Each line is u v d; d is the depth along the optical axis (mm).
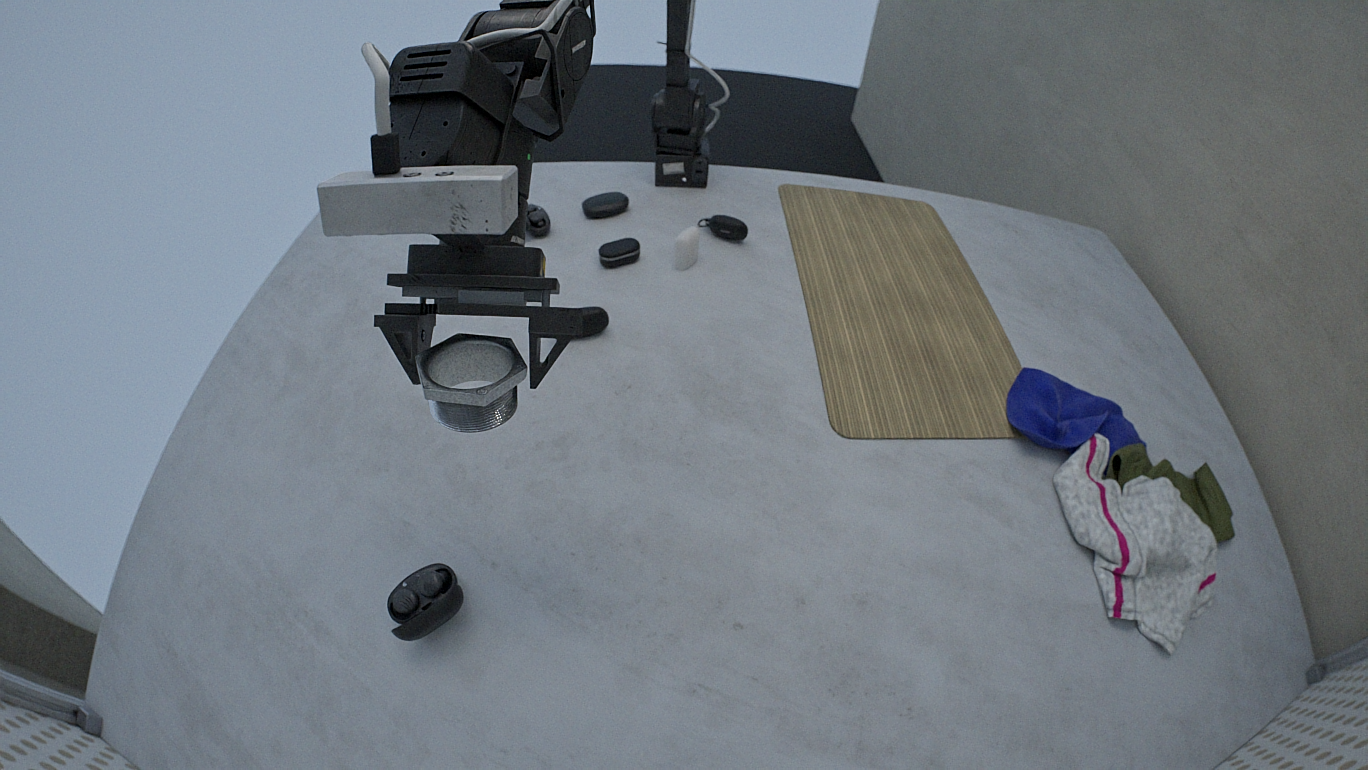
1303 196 422
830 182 940
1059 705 365
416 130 212
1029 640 413
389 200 175
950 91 1918
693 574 459
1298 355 476
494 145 245
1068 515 492
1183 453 571
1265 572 426
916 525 499
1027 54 1300
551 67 253
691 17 572
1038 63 1250
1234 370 646
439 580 400
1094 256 903
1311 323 442
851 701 385
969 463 550
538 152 2854
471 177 176
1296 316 478
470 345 315
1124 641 399
